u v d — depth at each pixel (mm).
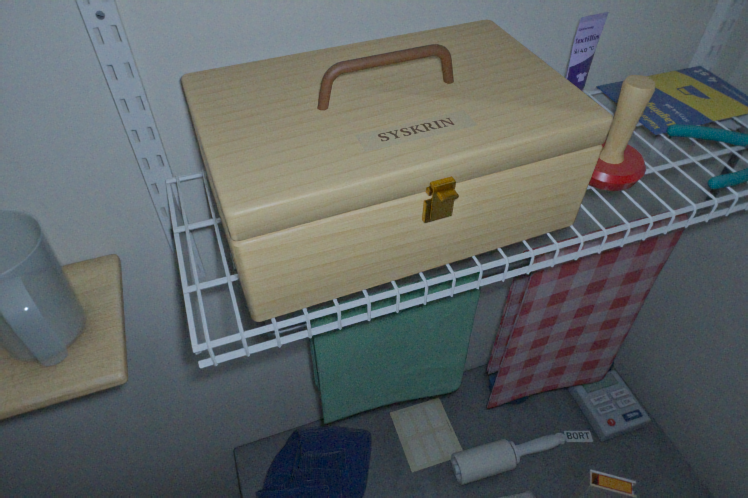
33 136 492
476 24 523
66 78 468
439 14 549
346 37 531
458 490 957
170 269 659
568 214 480
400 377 696
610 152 509
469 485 963
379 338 619
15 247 564
